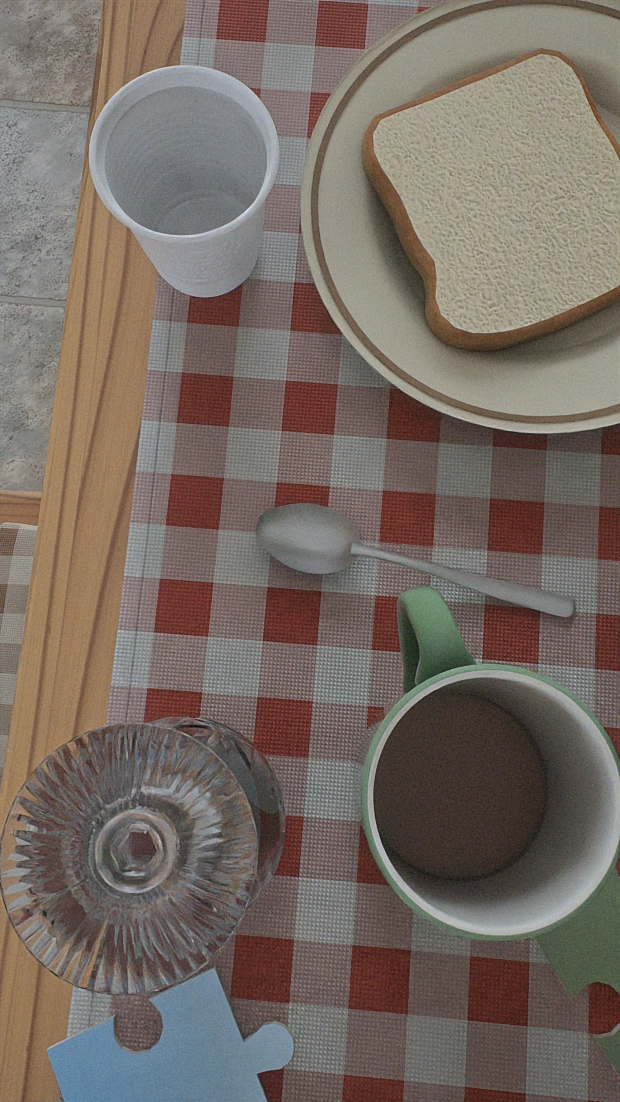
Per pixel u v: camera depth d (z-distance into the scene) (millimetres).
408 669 398
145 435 441
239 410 443
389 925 403
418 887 344
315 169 442
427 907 314
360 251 438
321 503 435
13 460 1224
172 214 460
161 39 478
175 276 429
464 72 454
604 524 432
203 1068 390
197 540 432
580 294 427
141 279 456
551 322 424
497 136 437
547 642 423
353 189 443
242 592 428
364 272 436
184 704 420
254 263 447
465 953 401
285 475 437
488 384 425
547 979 399
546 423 420
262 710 419
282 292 453
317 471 438
